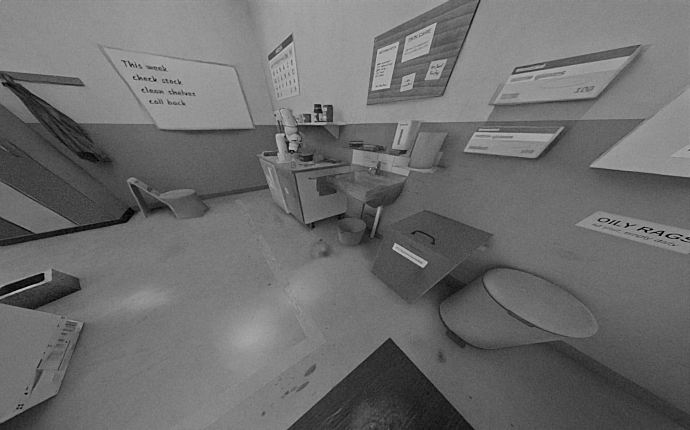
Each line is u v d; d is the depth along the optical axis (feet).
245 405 2.240
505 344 2.385
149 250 5.026
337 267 4.444
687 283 1.648
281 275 4.196
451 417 2.148
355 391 2.356
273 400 2.282
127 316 3.282
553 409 2.218
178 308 3.429
